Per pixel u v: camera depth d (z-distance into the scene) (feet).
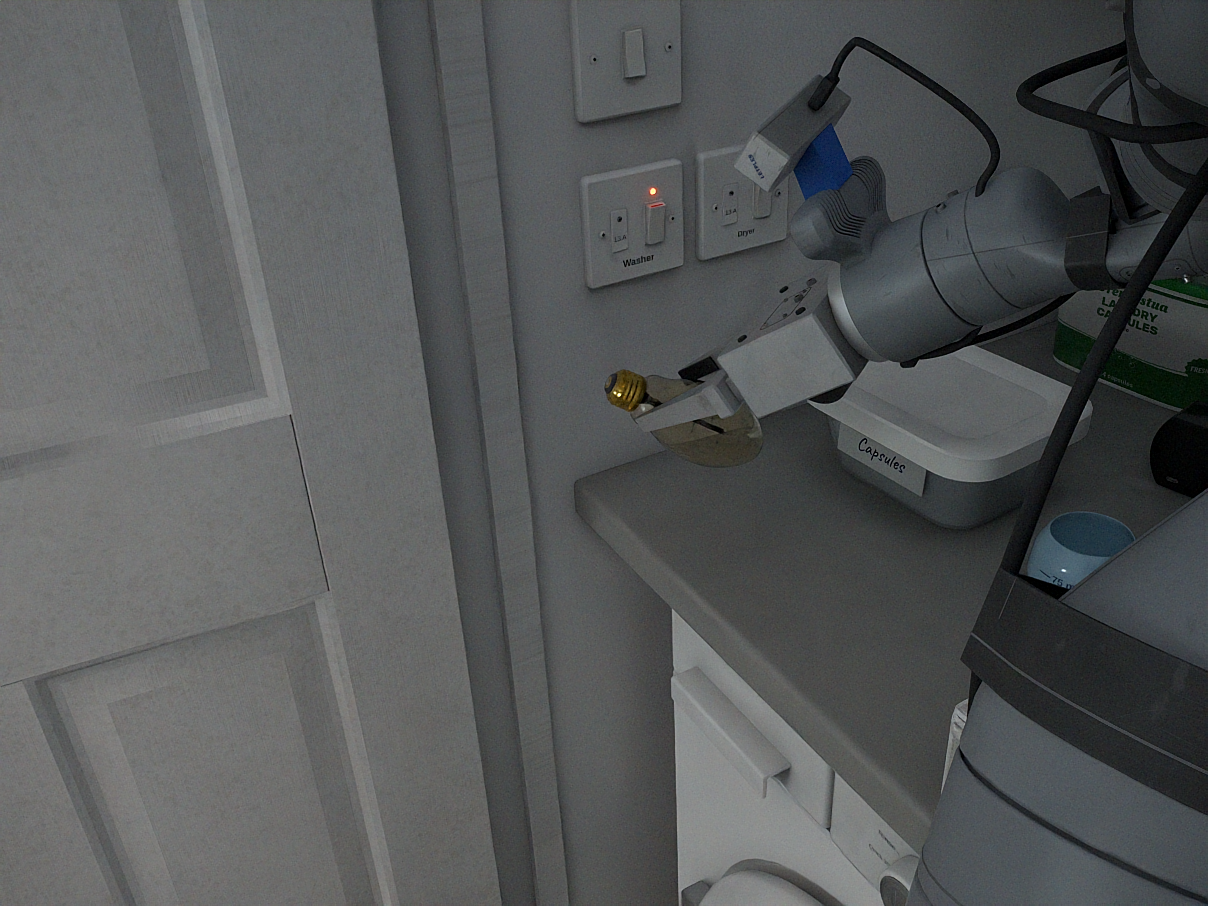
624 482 3.053
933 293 1.933
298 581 2.671
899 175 3.176
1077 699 0.719
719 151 2.817
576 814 3.701
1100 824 0.692
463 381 2.768
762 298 3.125
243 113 2.146
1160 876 0.670
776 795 2.945
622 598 3.368
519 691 3.271
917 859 2.398
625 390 2.464
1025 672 0.766
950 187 3.294
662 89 2.653
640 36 2.550
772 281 3.116
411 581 2.805
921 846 2.073
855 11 2.860
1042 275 1.813
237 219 2.243
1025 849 0.725
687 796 3.490
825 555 2.727
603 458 3.095
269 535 2.583
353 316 2.424
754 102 2.830
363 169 2.288
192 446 2.409
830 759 2.276
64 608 2.458
